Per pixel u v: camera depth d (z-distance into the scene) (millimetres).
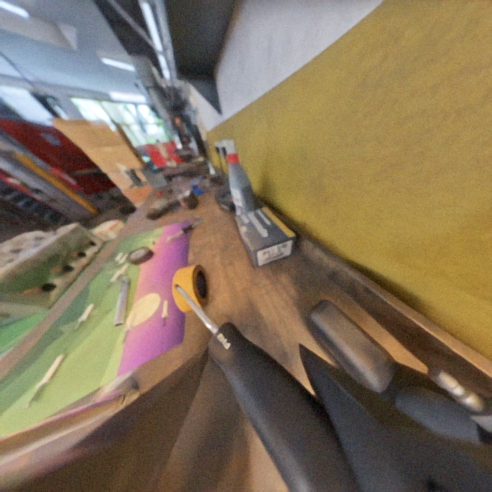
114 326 246
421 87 127
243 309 248
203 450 146
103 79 5145
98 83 5400
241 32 321
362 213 205
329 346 158
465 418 95
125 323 256
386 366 129
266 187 482
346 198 220
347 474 52
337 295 247
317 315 167
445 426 98
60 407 187
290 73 237
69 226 562
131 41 1678
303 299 249
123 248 459
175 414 59
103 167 1085
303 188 304
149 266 371
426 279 169
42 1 2814
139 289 313
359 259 240
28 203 1788
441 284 159
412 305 193
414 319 162
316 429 59
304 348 86
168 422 56
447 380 85
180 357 205
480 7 105
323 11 174
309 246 296
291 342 202
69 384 202
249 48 313
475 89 110
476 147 115
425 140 133
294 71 229
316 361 72
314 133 231
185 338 224
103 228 654
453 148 123
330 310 170
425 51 122
